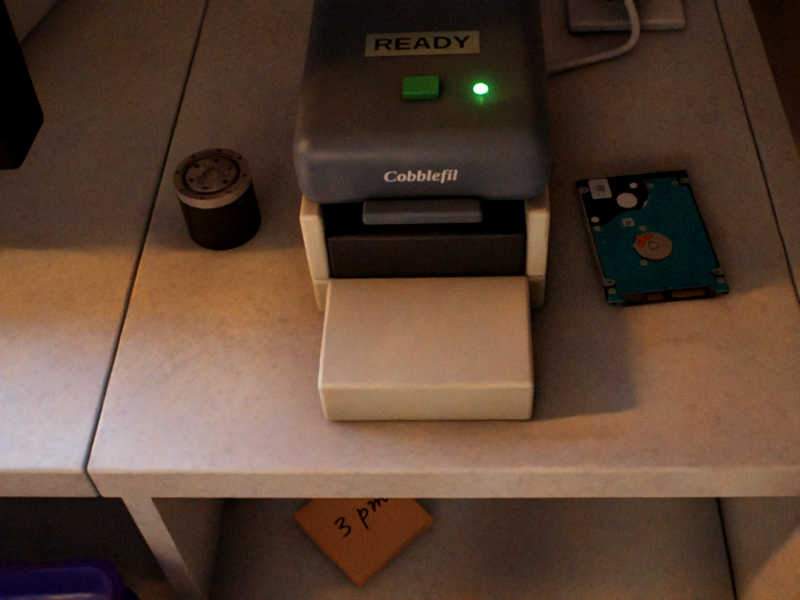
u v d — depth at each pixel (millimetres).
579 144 677
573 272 607
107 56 772
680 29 748
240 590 759
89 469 542
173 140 706
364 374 527
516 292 556
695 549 757
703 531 765
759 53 726
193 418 557
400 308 554
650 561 753
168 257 635
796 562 594
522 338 536
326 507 787
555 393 553
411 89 513
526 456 530
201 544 738
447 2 567
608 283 590
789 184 642
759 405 540
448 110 509
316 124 508
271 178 675
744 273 598
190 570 708
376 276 570
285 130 704
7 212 670
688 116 688
